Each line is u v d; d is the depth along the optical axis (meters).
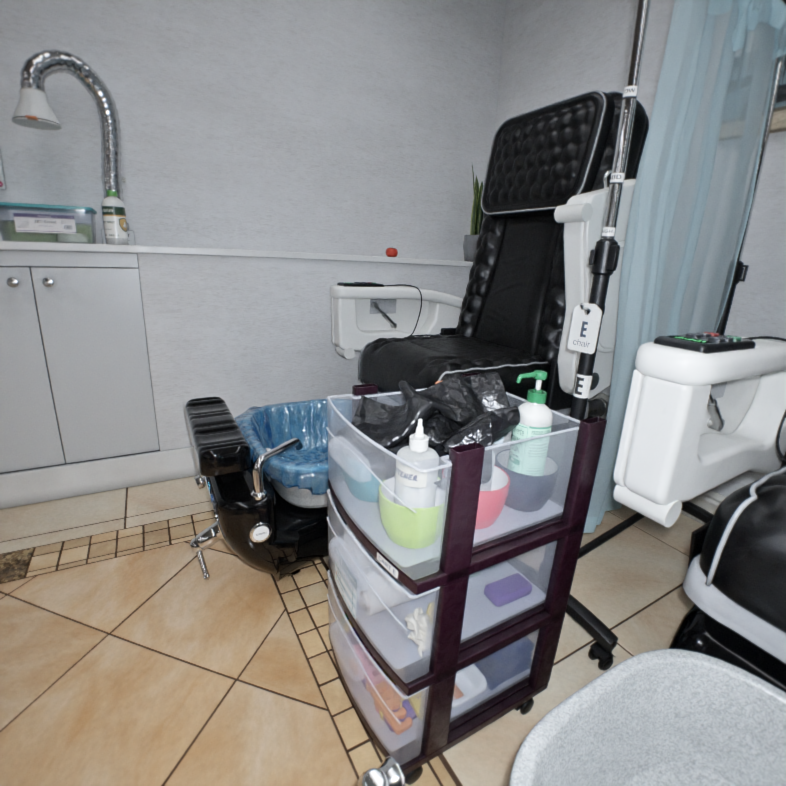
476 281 1.695
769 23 0.946
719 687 0.553
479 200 2.165
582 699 0.509
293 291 1.733
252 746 0.770
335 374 1.929
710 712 0.555
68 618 1.018
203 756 0.747
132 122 1.522
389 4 1.836
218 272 1.577
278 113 1.751
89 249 1.353
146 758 0.735
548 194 1.367
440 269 2.047
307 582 1.192
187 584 1.157
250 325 1.687
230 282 1.607
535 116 1.438
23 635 0.958
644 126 1.256
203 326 1.603
